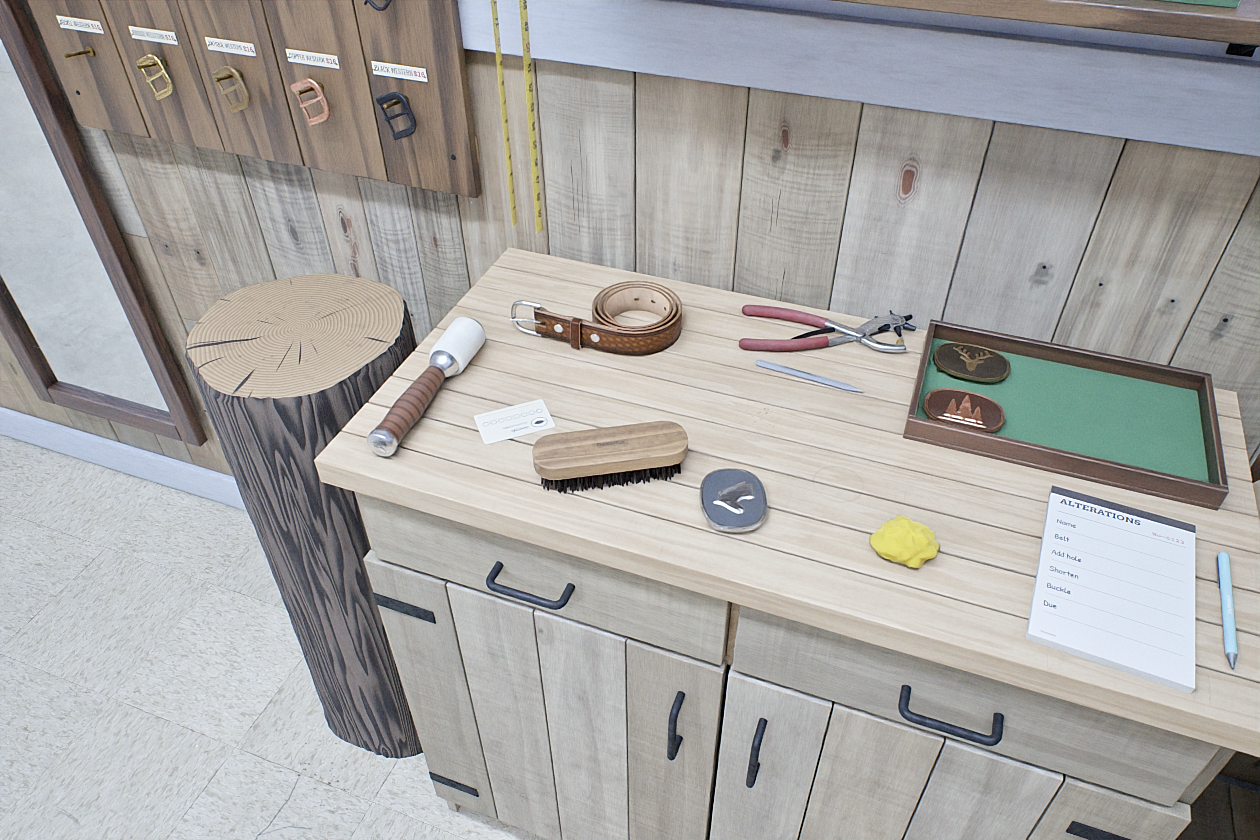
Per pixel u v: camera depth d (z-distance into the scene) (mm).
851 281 1239
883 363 1163
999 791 983
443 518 1037
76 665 1885
